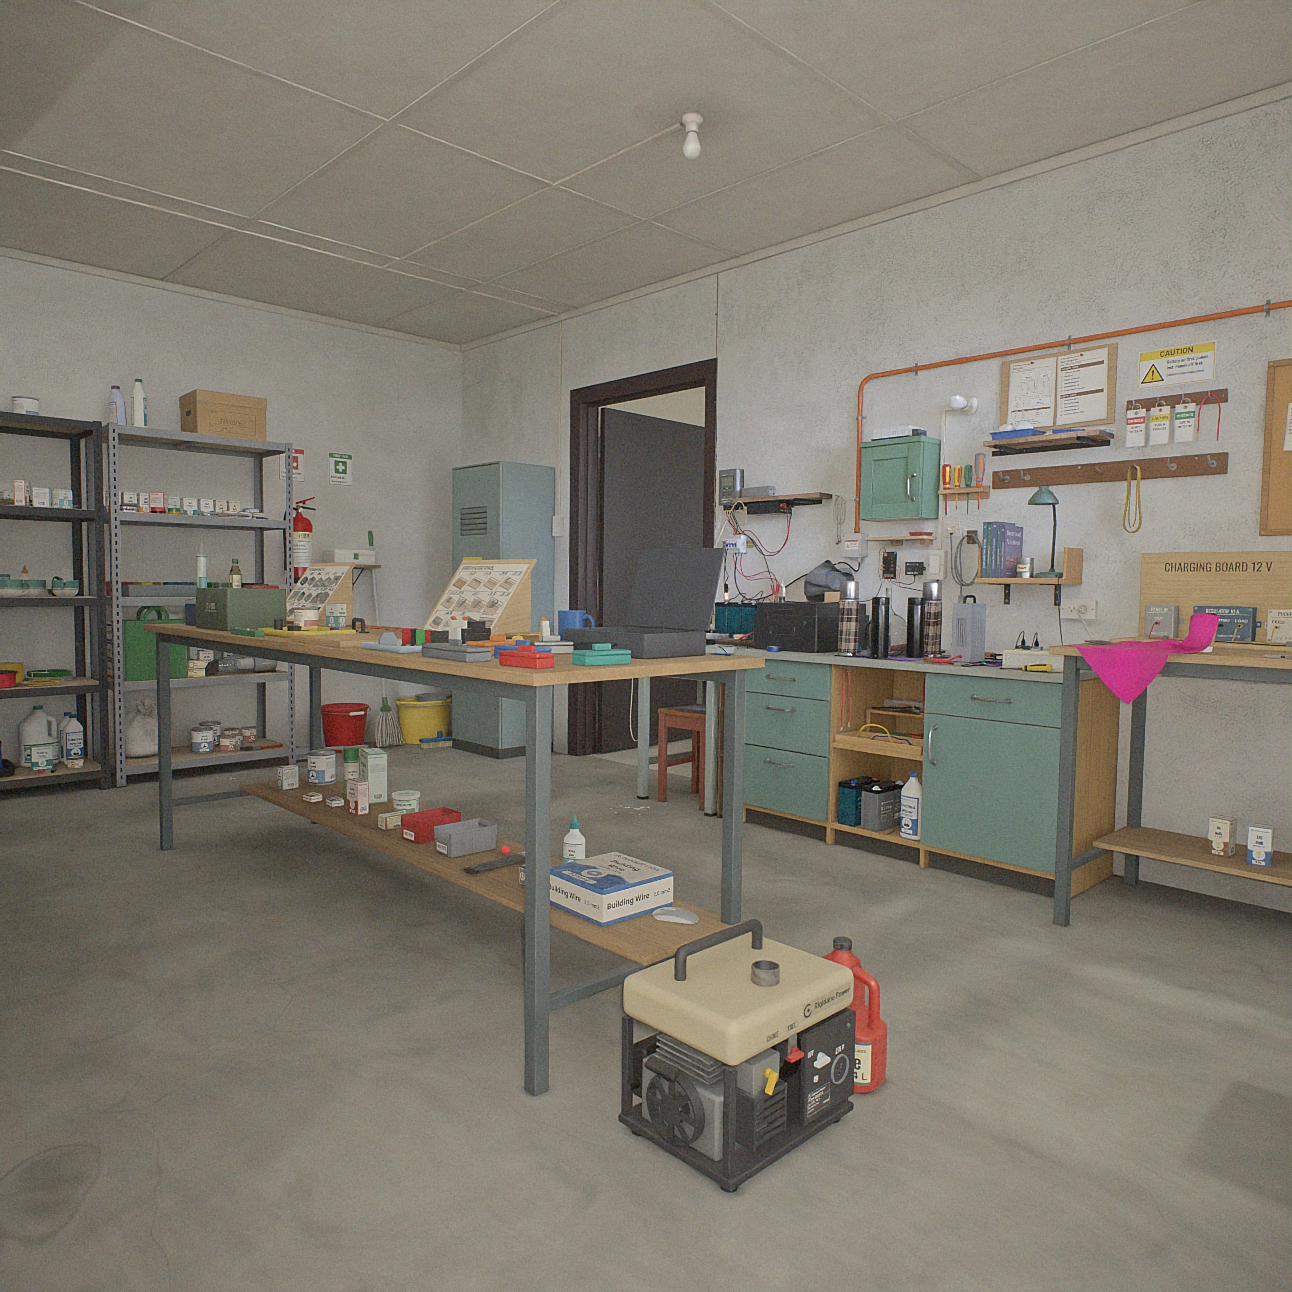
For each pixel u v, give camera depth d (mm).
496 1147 1695
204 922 2788
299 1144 1696
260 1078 1919
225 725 5331
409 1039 2091
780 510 4275
